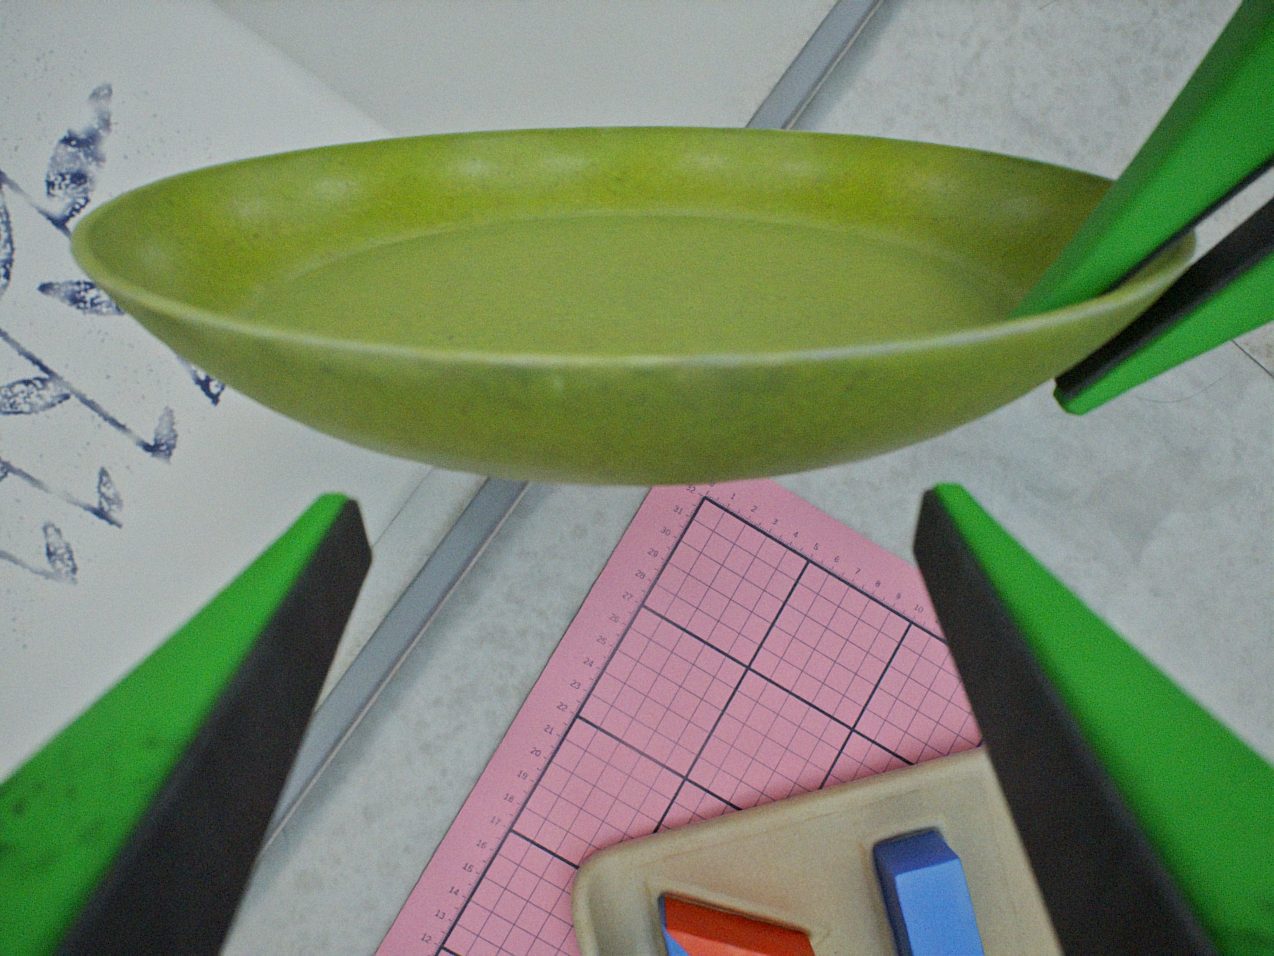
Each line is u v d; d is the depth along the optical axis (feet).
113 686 0.222
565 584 1.078
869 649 1.106
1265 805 0.180
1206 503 1.174
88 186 0.910
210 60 0.929
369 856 1.036
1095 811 0.191
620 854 1.029
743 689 1.086
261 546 0.907
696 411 0.306
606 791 1.062
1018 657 0.232
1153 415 1.172
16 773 0.195
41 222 0.903
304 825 1.030
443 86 0.956
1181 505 1.170
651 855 1.029
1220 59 0.376
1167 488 1.169
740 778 1.080
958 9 1.174
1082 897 0.197
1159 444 1.171
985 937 1.040
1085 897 0.196
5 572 0.878
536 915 1.045
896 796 1.039
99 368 0.901
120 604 0.890
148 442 0.901
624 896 1.025
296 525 0.294
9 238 0.898
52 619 0.882
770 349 0.288
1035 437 1.153
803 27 1.004
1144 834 0.177
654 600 1.080
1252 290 0.394
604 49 0.977
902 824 1.038
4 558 0.879
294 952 1.022
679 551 1.087
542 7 0.972
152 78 0.922
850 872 1.037
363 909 1.032
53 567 0.884
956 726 1.113
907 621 1.113
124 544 0.893
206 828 0.207
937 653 1.115
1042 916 1.045
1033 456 1.151
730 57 0.992
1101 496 1.158
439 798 1.048
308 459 0.915
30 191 0.903
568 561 1.079
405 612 0.890
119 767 0.195
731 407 0.305
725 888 1.033
